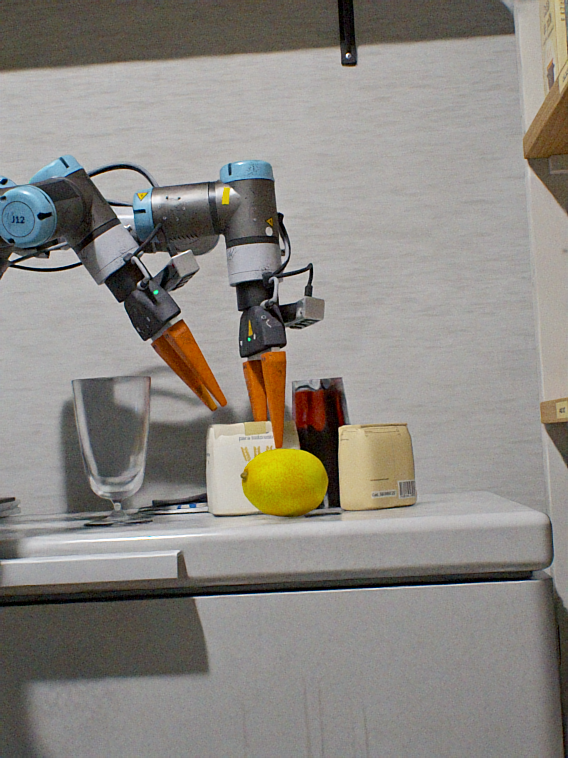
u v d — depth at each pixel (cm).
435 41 184.0
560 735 121.5
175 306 138.4
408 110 183.8
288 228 184.0
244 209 144.6
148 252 158.8
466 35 183.8
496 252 182.1
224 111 185.3
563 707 151.1
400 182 183.4
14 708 123.1
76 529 133.2
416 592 121.4
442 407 181.5
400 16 184.5
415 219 183.0
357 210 183.5
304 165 184.3
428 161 183.3
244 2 185.9
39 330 185.4
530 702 120.3
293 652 121.8
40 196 131.0
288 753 121.4
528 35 155.0
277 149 184.6
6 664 123.4
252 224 144.5
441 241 182.6
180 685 122.3
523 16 155.1
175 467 183.4
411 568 121.3
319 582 124.0
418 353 182.1
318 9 185.2
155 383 184.1
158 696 122.4
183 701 122.2
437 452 181.3
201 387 147.0
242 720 121.8
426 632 121.2
